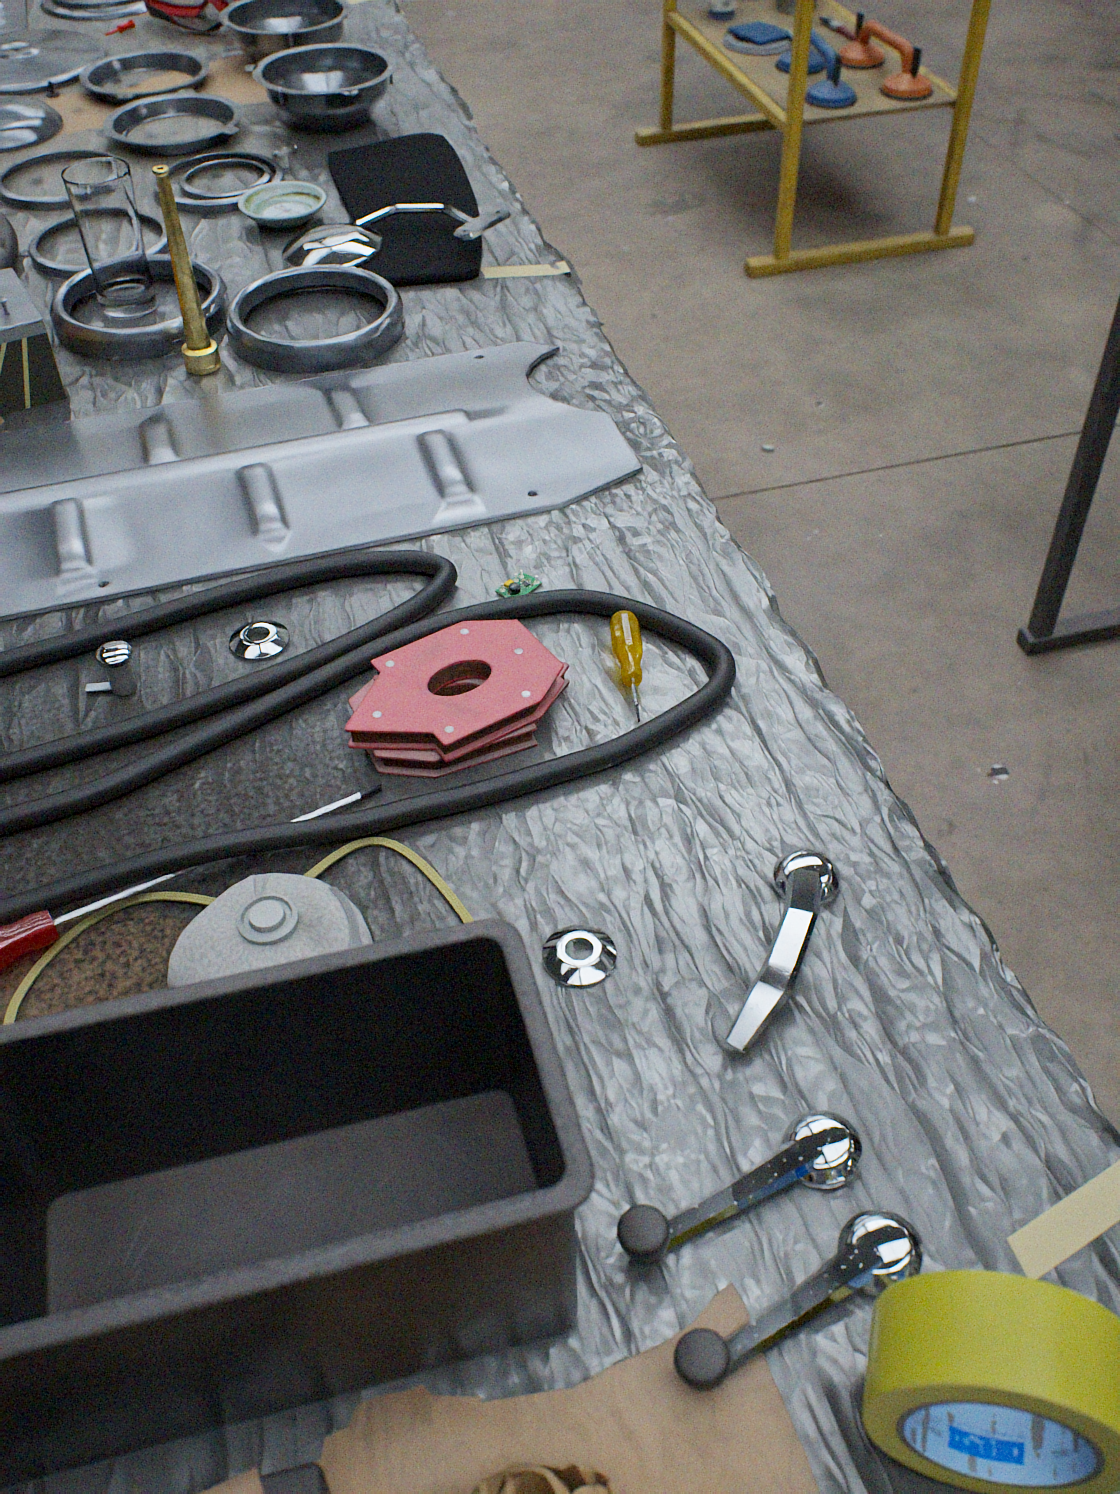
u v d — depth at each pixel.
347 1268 0.551
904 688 2.180
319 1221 0.708
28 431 1.247
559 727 0.970
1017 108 3.869
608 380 1.303
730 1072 0.772
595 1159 0.735
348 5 1.905
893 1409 0.579
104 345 1.334
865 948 0.831
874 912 0.850
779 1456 0.630
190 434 1.228
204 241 1.528
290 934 0.779
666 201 3.473
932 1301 0.578
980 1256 0.694
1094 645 2.246
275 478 1.170
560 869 0.878
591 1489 0.577
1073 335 2.962
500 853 0.888
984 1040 0.784
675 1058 0.779
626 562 1.103
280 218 1.512
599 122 3.846
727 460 2.644
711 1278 0.688
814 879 0.847
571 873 0.875
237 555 1.110
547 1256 0.607
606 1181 0.726
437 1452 0.633
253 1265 0.551
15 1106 0.660
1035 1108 0.753
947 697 2.164
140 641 1.043
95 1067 0.656
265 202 1.571
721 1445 0.634
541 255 1.489
